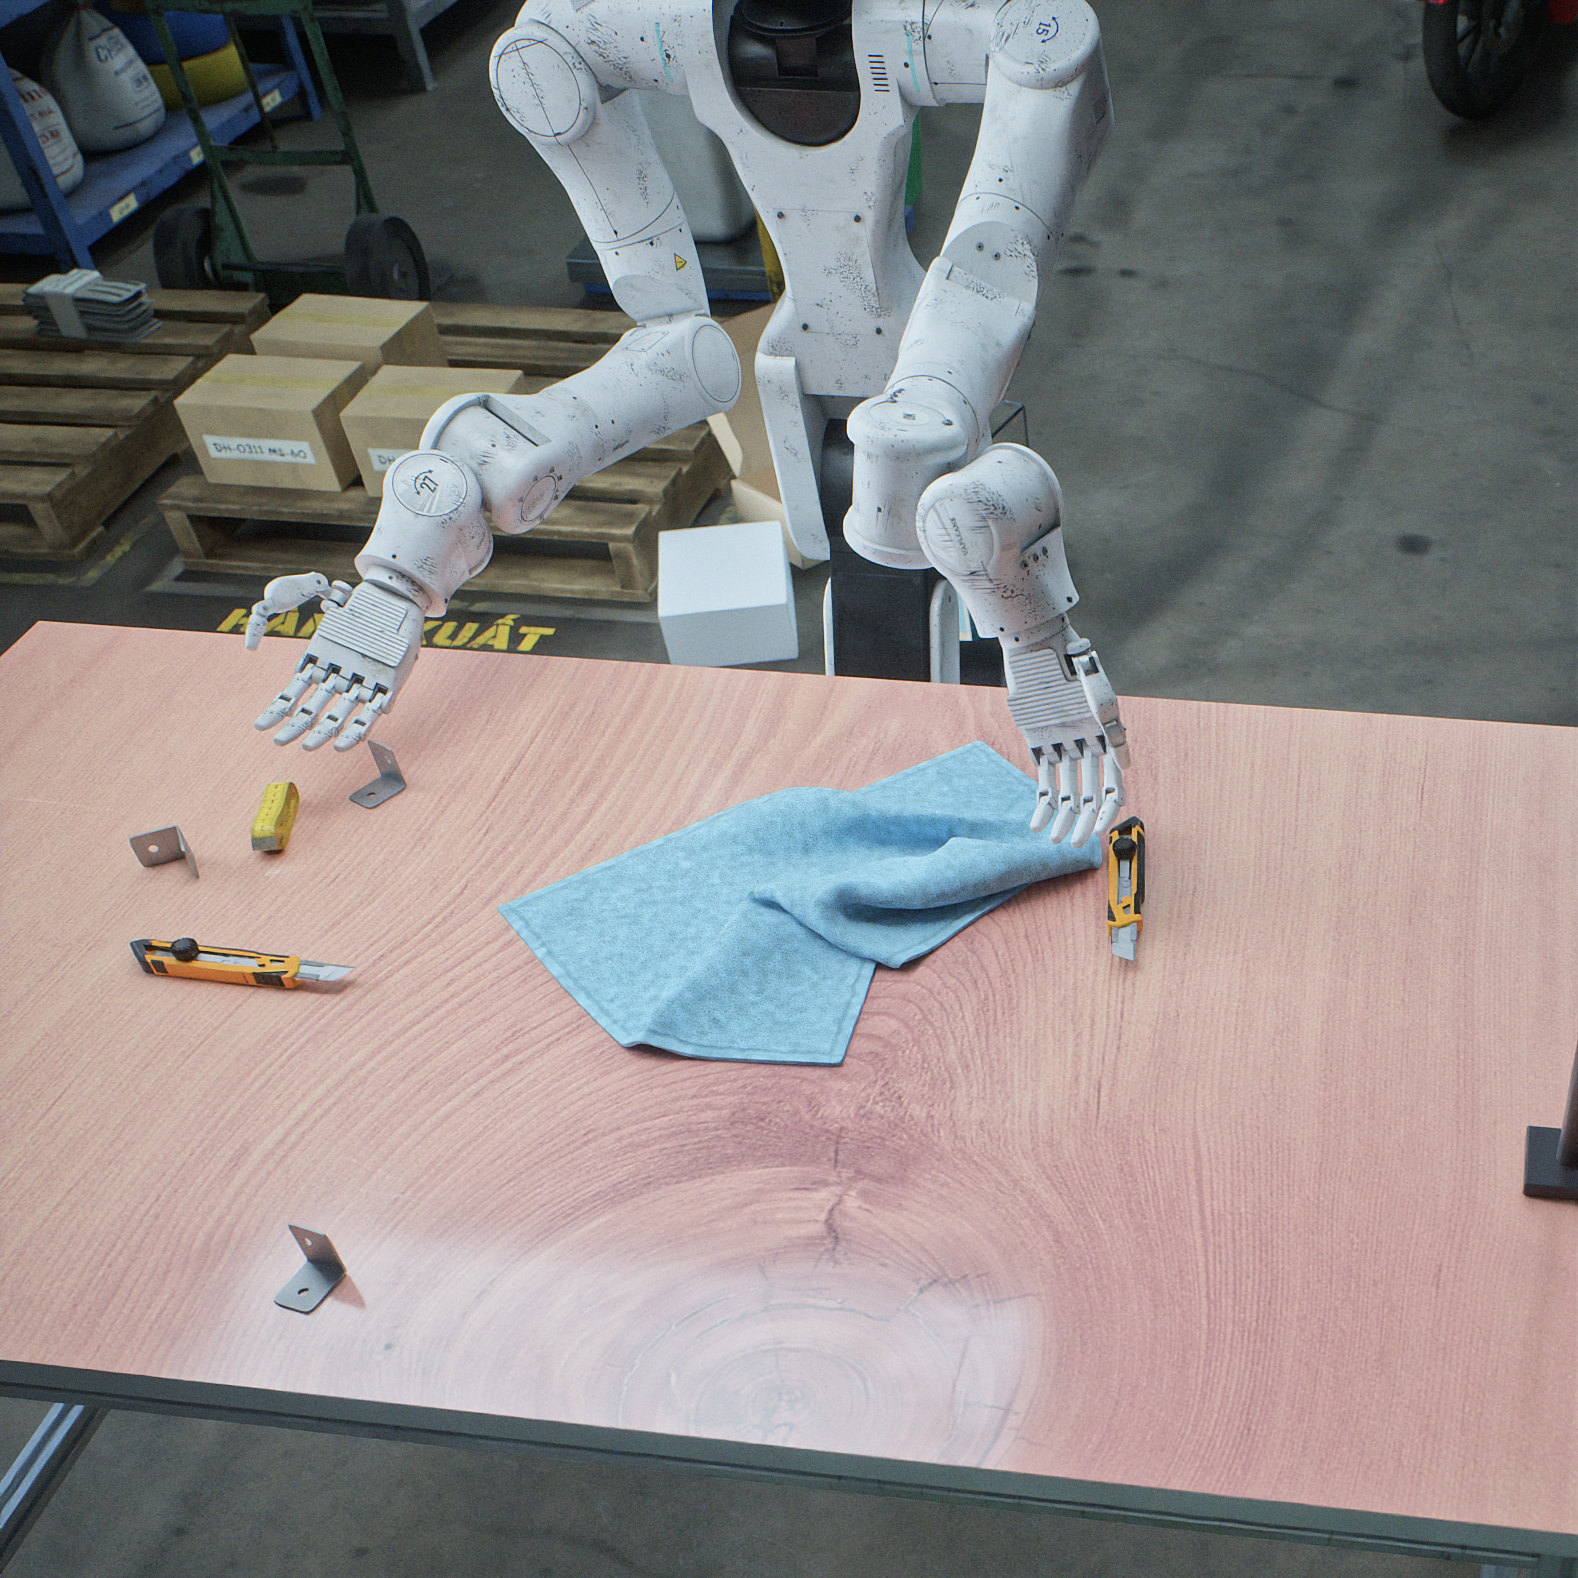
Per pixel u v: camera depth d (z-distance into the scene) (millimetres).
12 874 1531
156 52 4681
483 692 1706
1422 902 1491
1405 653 3230
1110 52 5373
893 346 1831
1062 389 3925
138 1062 1379
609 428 1731
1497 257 4367
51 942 1473
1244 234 4472
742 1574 2017
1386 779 1603
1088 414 3847
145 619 3341
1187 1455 1137
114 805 1594
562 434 1670
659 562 3250
